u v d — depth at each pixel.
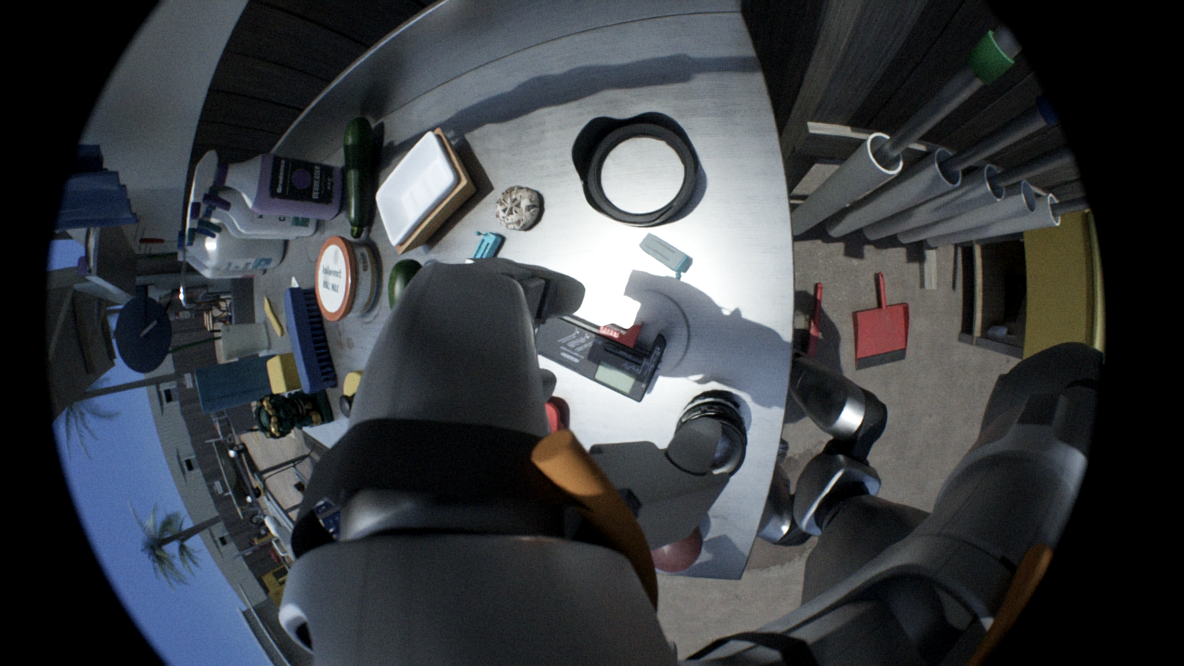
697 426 0.111
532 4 0.213
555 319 0.284
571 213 0.294
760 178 0.226
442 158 0.286
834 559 0.217
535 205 0.292
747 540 0.258
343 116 0.351
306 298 0.494
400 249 0.336
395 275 0.321
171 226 0.426
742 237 0.240
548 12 0.228
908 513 0.164
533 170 0.304
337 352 0.486
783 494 0.455
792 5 0.251
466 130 0.331
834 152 0.372
